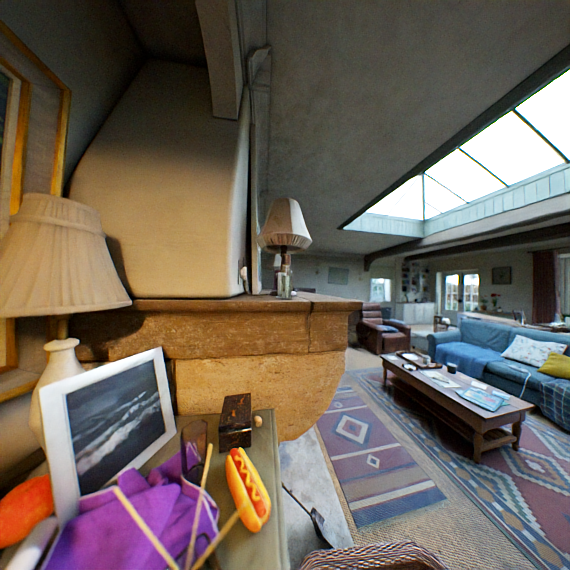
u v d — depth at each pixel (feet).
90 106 1.728
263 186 6.106
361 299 19.488
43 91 1.265
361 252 18.085
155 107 2.091
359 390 6.804
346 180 5.810
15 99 1.125
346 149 4.434
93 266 1.103
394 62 2.560
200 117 2.169
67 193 1.506
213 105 2.161
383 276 19.815
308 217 9.185
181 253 1.700
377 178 5.619
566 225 8.310
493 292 14.395
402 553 1.828
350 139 4.107
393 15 2.067
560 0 1.830
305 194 6.828
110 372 1.115
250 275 4.364
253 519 0.824
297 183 6.077
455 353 7.544
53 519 0.657
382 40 2.313
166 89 2.260
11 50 1.065
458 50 2.361
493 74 2.613
